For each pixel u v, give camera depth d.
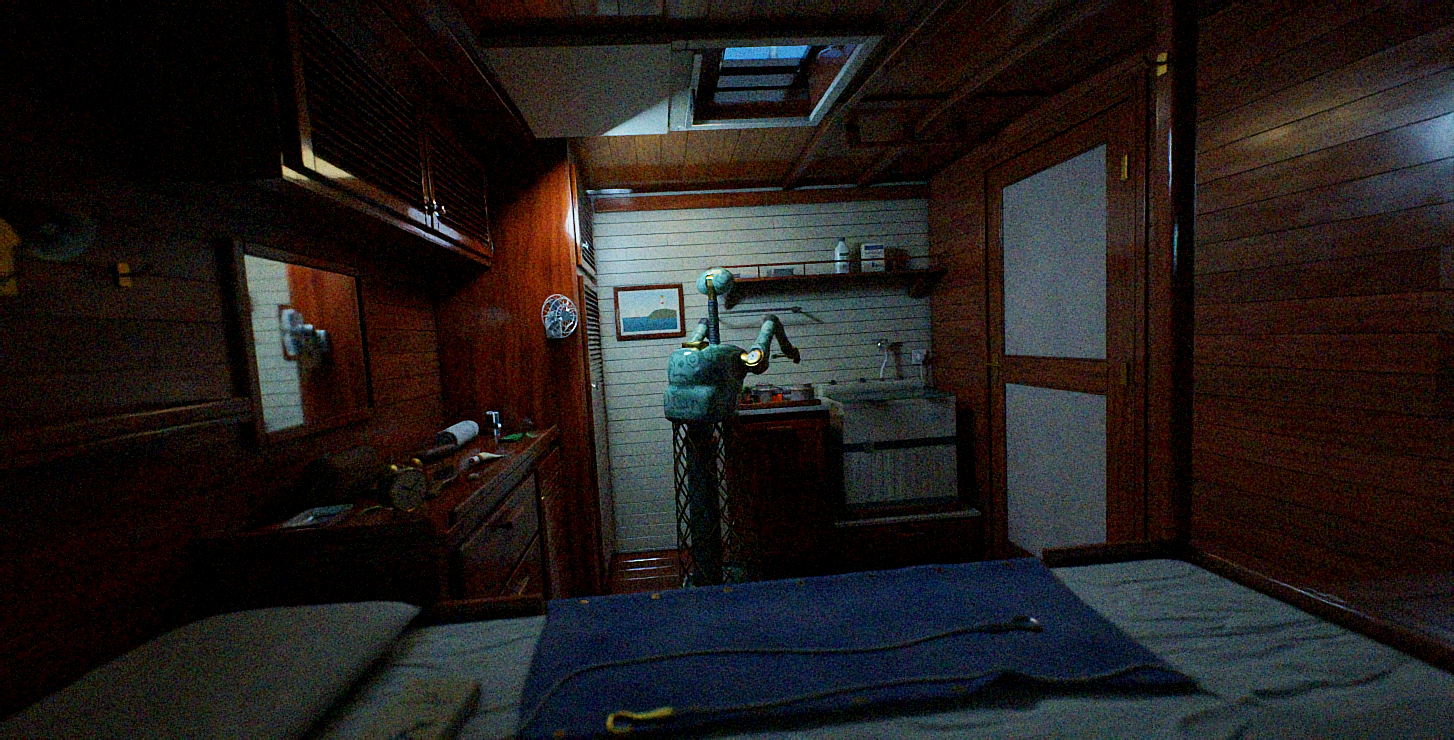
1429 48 1.023
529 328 2.183
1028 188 2.144
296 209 1.161
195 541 0.993
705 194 2.795
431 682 0.767
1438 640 0.734
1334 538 1.219
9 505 0.709
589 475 2.245
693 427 2.002
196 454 1.018
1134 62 1.636
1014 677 0.746
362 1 1.181
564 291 2.182
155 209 0.967
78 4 0.856
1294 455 1.286
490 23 1.300
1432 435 1.053
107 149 0.888
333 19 1.115
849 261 2.703
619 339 2.826
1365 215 1.130
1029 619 0.870
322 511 1.178
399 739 0.656
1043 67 1.755
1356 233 1.147
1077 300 1.932
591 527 2.262
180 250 1.013
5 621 0.697
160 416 0.795
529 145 2.078
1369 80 1.111
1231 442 1.427
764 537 2.482
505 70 1.462
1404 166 1.068
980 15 1.394
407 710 0.709
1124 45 1.623
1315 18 1.193
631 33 1.370
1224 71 1.386
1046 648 0.794
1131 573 1.033
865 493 2.553
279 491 1.230
